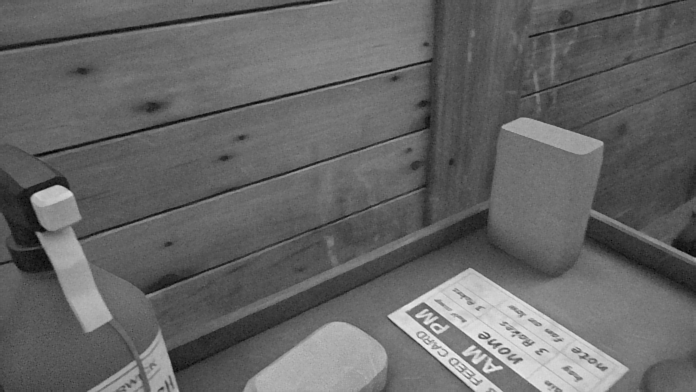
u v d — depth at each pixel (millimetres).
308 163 883
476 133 1069
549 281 609
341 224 988
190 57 698
